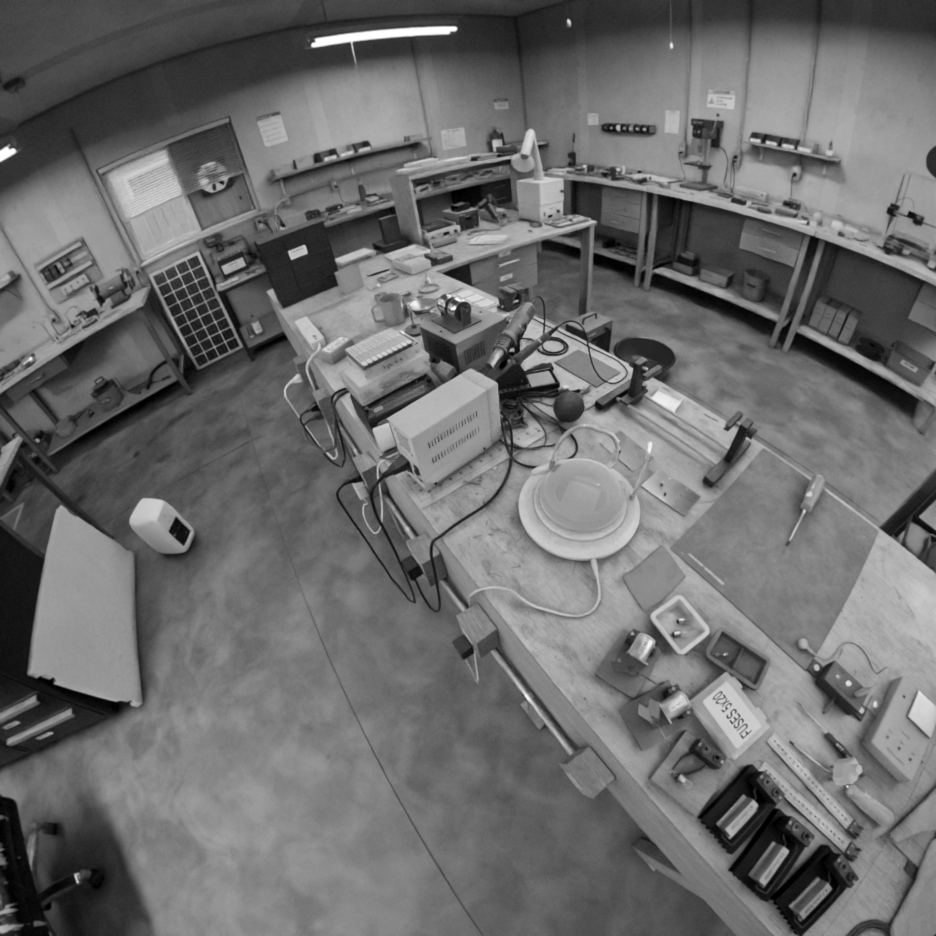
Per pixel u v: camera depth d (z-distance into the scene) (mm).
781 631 452
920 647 348
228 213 2967
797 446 1661
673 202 2825
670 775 358
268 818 942
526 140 1634
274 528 1860
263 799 990
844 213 1737
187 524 1824
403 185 1812
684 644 482
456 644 708
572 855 785
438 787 996
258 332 3247
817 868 214
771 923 195
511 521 698
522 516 682
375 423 880
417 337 1234
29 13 656
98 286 2377
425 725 1148
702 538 596
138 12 1111
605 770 459
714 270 2651
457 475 793
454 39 2828
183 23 1457
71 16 844
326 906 735
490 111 3482
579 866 758
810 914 178
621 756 400
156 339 2625
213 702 1254
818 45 1231
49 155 1805
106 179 2185
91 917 588
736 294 2528
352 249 3713
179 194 2591
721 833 288
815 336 2025
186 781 1024
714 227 2703
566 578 601
